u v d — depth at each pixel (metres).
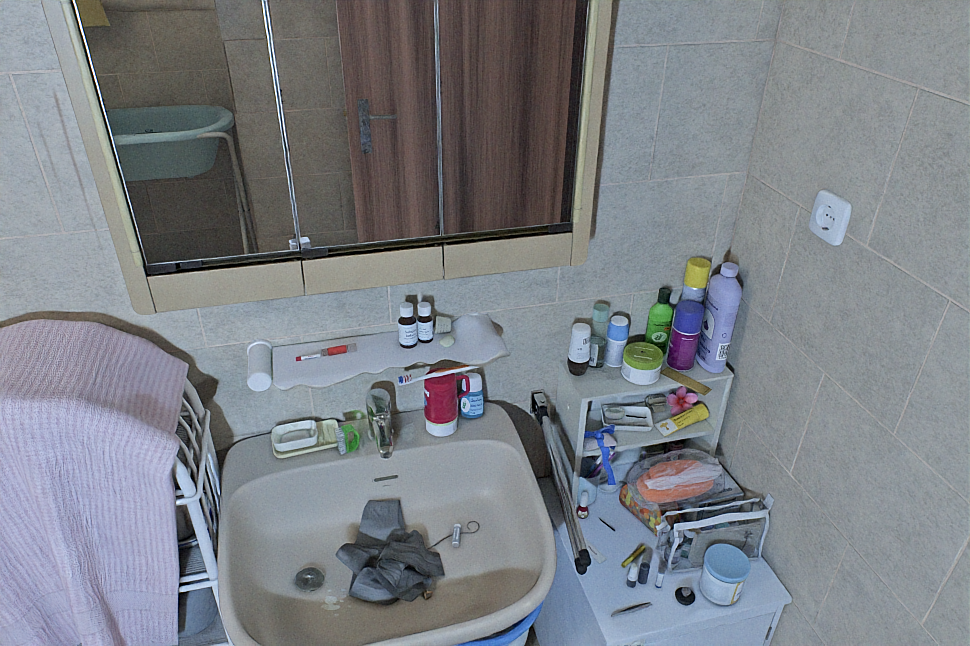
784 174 1.333
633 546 1.582
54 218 1.152
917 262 1.063
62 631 1.241
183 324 1.306
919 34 1.009
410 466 1.456
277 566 1.353
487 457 1.479
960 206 0.981
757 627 1.522
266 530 1.395
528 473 1.400
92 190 1.144
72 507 1.090
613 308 1.542
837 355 1.256
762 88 1.353
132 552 1.184
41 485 1.042
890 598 1.205
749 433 1.557
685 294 1.525
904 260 1.086
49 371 1.081
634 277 1.512
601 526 1.629
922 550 1.124
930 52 0.996
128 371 1.162
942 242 1.016
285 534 1.413
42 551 1.131
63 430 1.031
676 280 1.545
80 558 1.120
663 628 1.410
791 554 1.463
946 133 0.987
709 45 1.281
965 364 1.005
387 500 1.471
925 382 1.077
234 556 1.262
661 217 1.449
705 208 1.465
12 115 1.060
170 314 1.289
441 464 1.472
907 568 1.159
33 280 1.195
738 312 1.539
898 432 1.141
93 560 1.155
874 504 1.214
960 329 1.005
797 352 1.362
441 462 1.470
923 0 0.996
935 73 0.992
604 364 1.567
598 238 1.437
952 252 1.002
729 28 1.273
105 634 1.188
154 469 1.082
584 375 1.532
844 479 1.279
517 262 1.248
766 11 1.274
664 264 1.514
